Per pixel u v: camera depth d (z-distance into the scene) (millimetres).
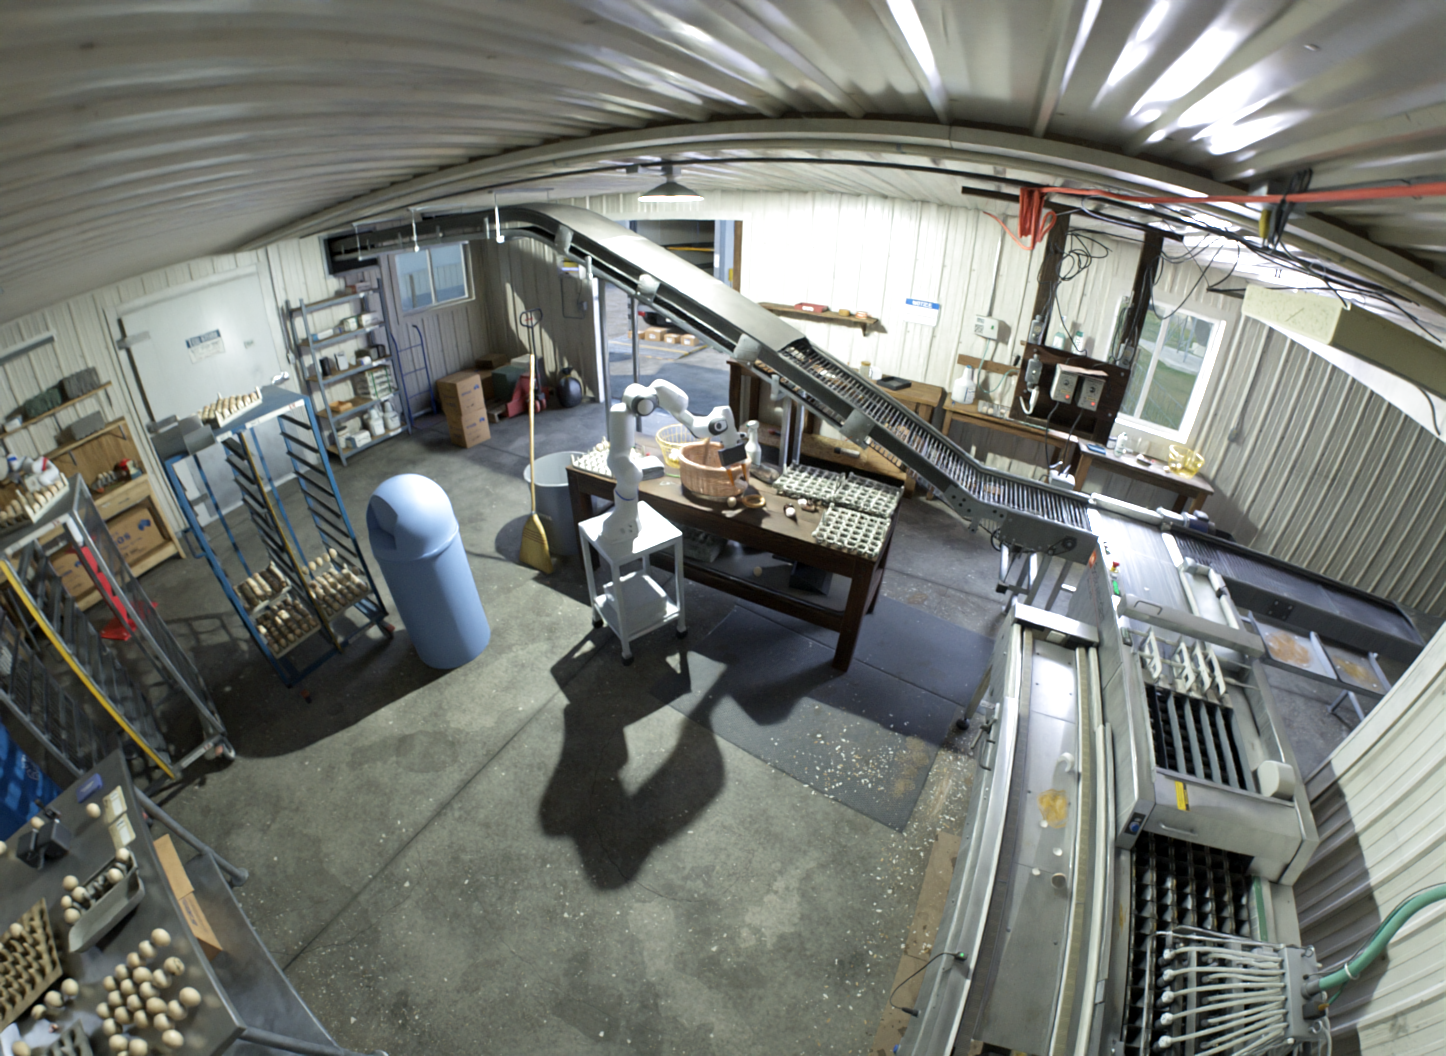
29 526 927
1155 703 1354
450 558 2339
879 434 2525
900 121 1039
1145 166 804
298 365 4163
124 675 1566
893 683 2610
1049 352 2102
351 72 537
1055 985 817
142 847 756
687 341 8277
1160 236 1613
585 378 6005
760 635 2907
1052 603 2933
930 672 2670
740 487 2558
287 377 3980
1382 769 888
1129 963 783
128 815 809
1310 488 2789
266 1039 608
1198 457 3278
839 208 3815
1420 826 634
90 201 535
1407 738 823
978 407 3773
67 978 380
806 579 2762
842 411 2561
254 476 1764
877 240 3820
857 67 725
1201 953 636
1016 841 1168
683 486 2788
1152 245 1632
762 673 2668
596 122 1268
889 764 2190
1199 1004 548
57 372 2028
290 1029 829
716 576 2800
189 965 577
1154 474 3218
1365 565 2655
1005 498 2540
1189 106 455
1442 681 733
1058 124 812
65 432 2201
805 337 2908
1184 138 618
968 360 3916
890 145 1163
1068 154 882
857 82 814
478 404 4900
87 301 2103
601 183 3287
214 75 364
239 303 3315
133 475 2566
